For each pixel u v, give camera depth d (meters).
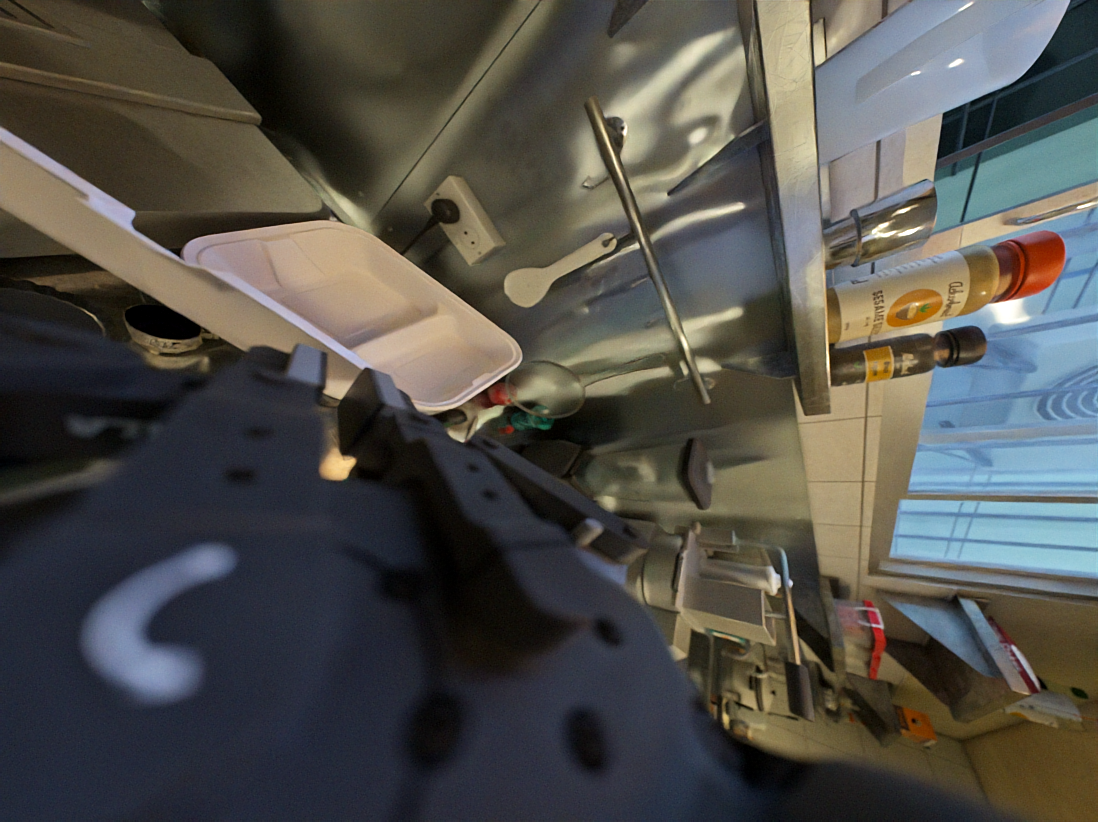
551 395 0.785
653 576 0.664
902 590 0.963
